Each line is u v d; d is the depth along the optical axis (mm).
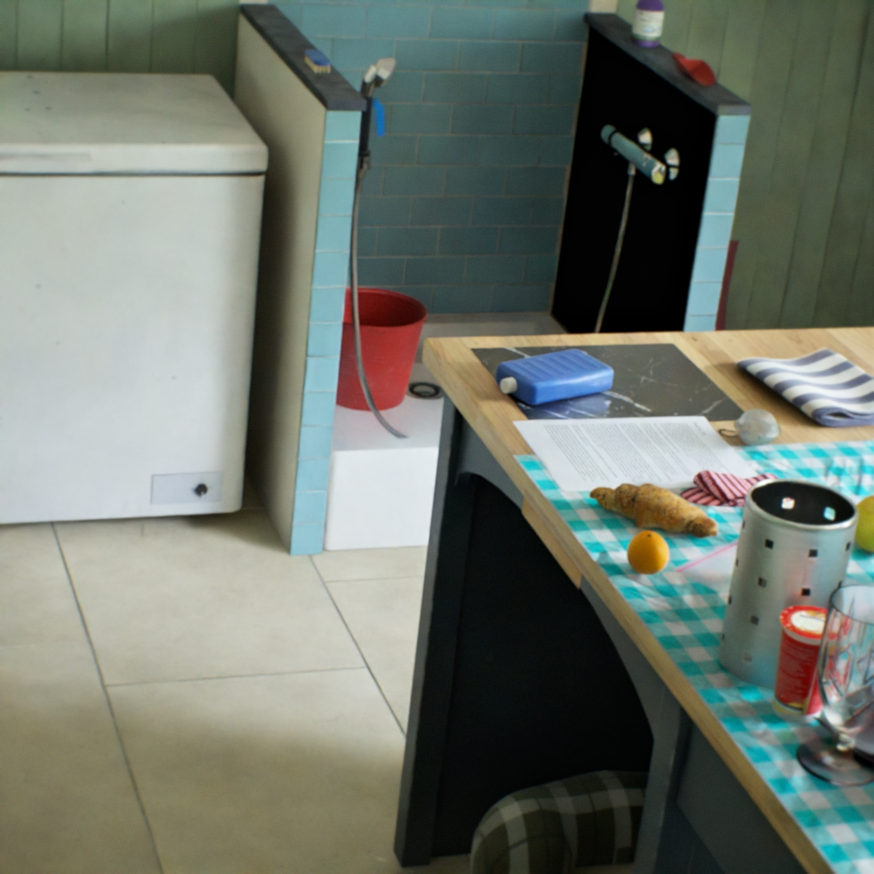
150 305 4209
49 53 4547
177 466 4382
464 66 4842
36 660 3933
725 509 2693
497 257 5079
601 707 3457
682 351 3183
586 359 3019
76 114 4201
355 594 4281
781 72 5084
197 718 3806
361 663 4036
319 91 4045
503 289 5122
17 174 4030
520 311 5162
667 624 2403
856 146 5234
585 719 3458
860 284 5415
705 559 2560
